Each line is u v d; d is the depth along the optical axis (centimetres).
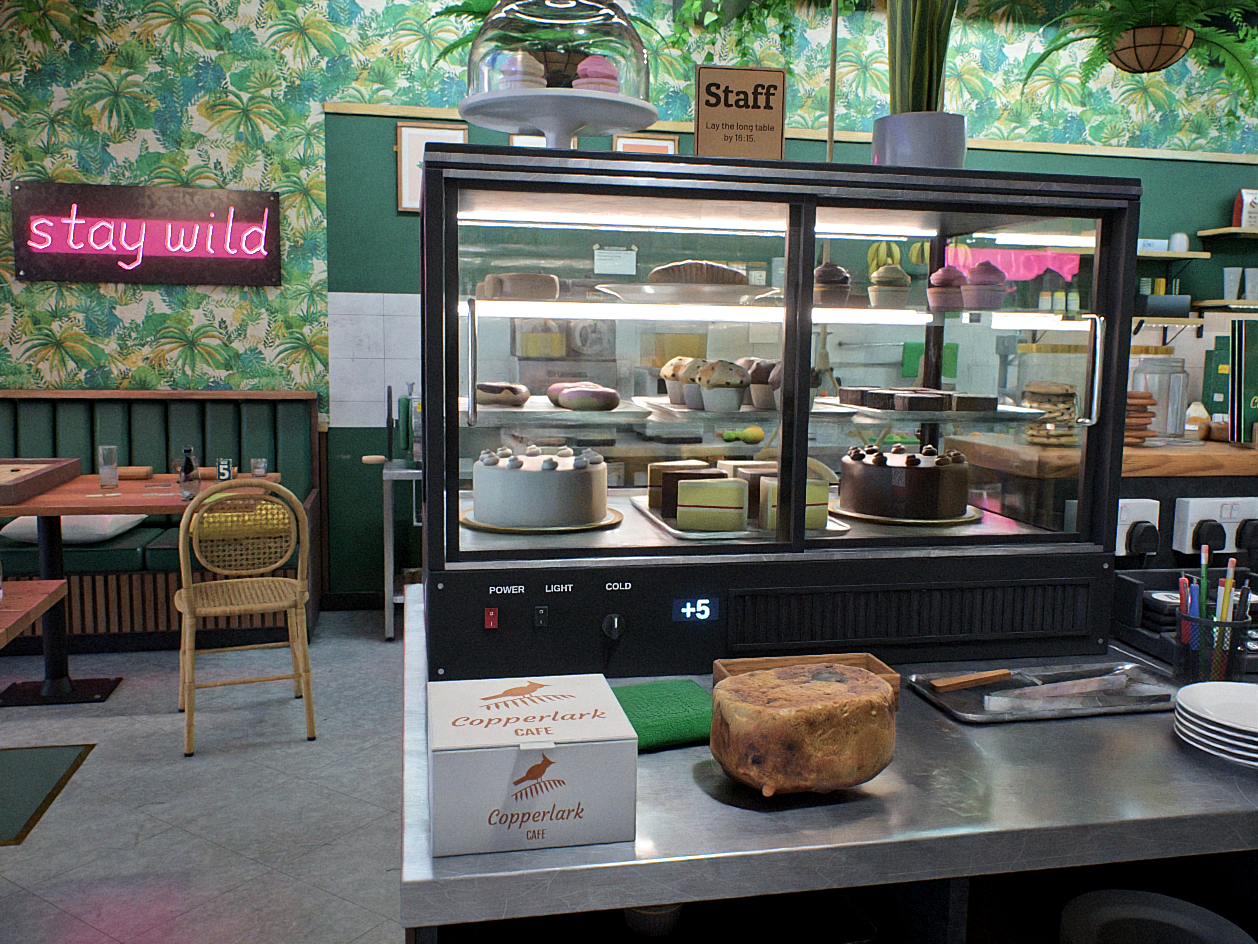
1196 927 124.7
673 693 122.7
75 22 441.3
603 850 89.6
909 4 167.7
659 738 110.6
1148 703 124.2
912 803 99.6
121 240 471.5
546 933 104.6
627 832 90.9
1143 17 352.4
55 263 468.3
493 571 129.6
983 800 100.5
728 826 94.3
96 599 434.9
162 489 387.0
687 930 105.5
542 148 124.7
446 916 85.0
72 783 315.0
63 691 388.3
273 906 249.6
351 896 254.6
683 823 94.8
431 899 84.6
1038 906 137.6
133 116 469.9
